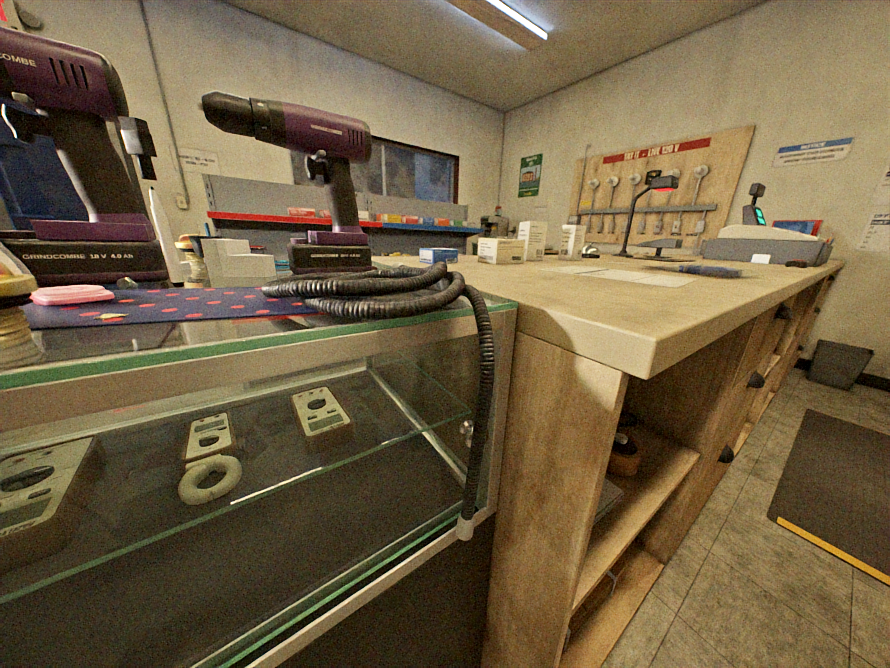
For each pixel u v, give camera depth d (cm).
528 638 42.9
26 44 26.3
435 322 27.5
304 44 312.2
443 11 269.4
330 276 38.5
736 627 81.2
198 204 297.6
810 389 221.4
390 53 336.8
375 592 32.9
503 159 500.5
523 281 49.2
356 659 34.1
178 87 269.0
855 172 220.7
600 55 322.9
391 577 33.8
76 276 30.7
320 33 308.0
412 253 266.2
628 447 65.2
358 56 343.2
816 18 224.5
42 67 26.9
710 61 275.3
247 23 283.6
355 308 23.6
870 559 99.6
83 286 26.1
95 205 31.6
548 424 33.4
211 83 280.3
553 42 305.0
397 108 383.6
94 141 30.5
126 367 16.0
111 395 15.9
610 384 26.5
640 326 26.0
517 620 44.5
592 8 258.1
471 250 519.1
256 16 285.9
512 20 267.2
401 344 26.0
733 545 103.3
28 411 14.4
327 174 43.5
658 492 61.0
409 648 40.1
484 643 54.6
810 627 82.0
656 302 36.8
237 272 40.8
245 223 190.2
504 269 65.6
